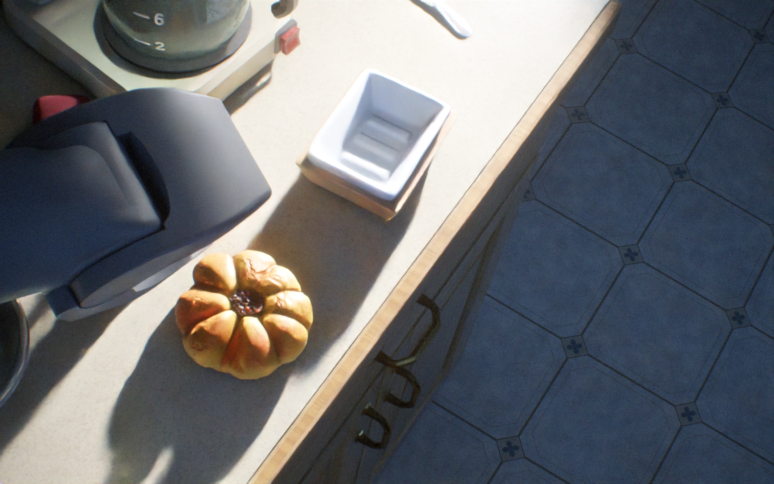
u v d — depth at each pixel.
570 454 1.924
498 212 1.345
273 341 0.922
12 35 1.085
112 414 0.900
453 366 1.810
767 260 2.185
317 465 1.168
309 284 0.985
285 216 1.017
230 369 0.915
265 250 0.996
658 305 2.100
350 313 0.975
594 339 2.046
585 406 1.974
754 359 2.065
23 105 1.043
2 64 1.065
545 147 2.256
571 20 1.185
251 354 0.907
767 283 2.157
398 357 1.257
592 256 2.137
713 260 2.168
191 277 0.973
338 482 1.373
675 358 2.046
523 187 1.420
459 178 1.062
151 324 0.946
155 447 0.890
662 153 2.287
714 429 1.981
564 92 1.156
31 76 1.062
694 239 2.188
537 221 2.162
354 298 0.983
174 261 0.559
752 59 2.460
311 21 1.139
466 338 1.759
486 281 1.596
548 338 2.035
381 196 0.992
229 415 0.913
